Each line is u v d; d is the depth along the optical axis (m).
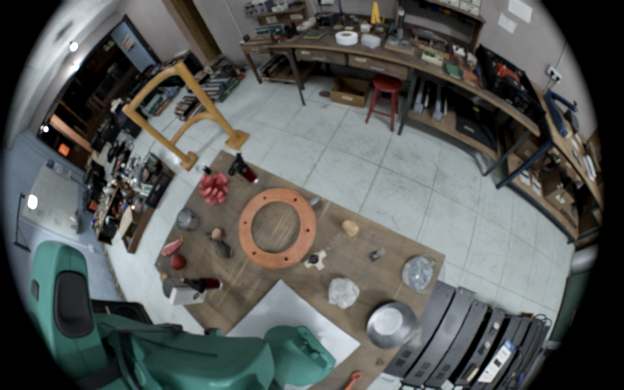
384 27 1.098
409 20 0.996
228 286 0.526
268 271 0.523
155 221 1.802
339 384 0.329
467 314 0.528
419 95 1.197
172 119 2.630
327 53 1.155
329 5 1.238
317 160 1.621
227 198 0.659
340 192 1.457
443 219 1.169
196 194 0.704
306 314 0.440
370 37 0.943
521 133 0.844
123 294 1.496
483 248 0.969
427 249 0.442
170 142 1.664
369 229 0.509
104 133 3.062
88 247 1.553
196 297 0.478
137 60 4.212
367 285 0.448
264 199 0.601
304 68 2.046
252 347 0.095
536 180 0.776
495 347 0.350
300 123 1.839
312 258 0.471
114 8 1.395
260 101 2.147
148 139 2.648
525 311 0.518
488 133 1.025
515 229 0.893
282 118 1.926
